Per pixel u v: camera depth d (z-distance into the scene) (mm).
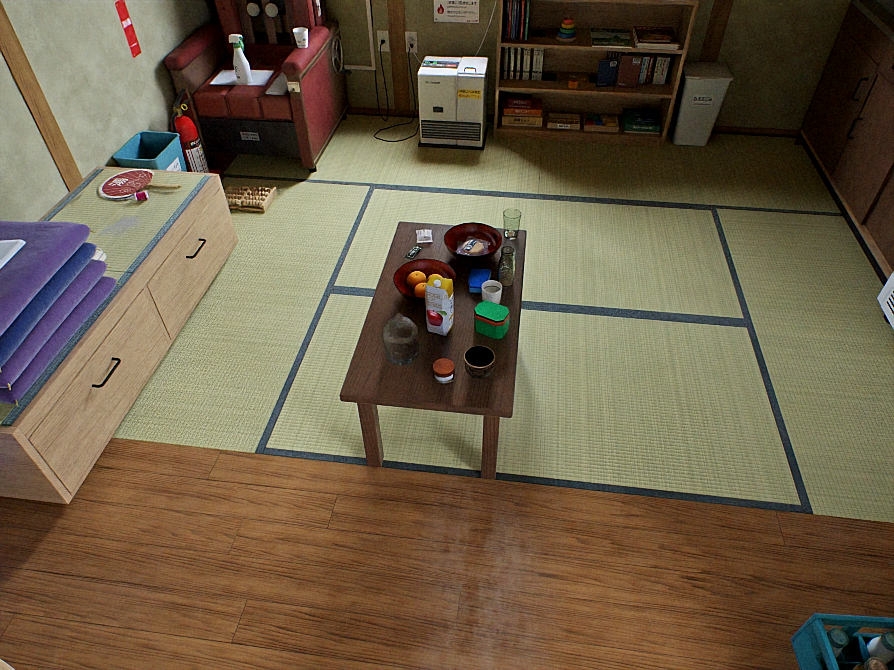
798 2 3327
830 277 2802
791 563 1837
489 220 3149
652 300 2696
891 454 2112
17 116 2309
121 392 2150
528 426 2208
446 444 2154
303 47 3190
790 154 3625
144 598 1774
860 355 2450
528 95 3737
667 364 2421
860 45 3049
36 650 1674
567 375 2383
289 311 2659
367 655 1660
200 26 3499
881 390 2318
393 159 3611
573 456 2114
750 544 1880
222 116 3310
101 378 2038
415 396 1788
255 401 2299
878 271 2801
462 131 3622
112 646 1681
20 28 2289
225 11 3415
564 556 1857
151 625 1720
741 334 2540
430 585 1796
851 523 1928
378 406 2278
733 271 2837
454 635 1696
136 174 2672
